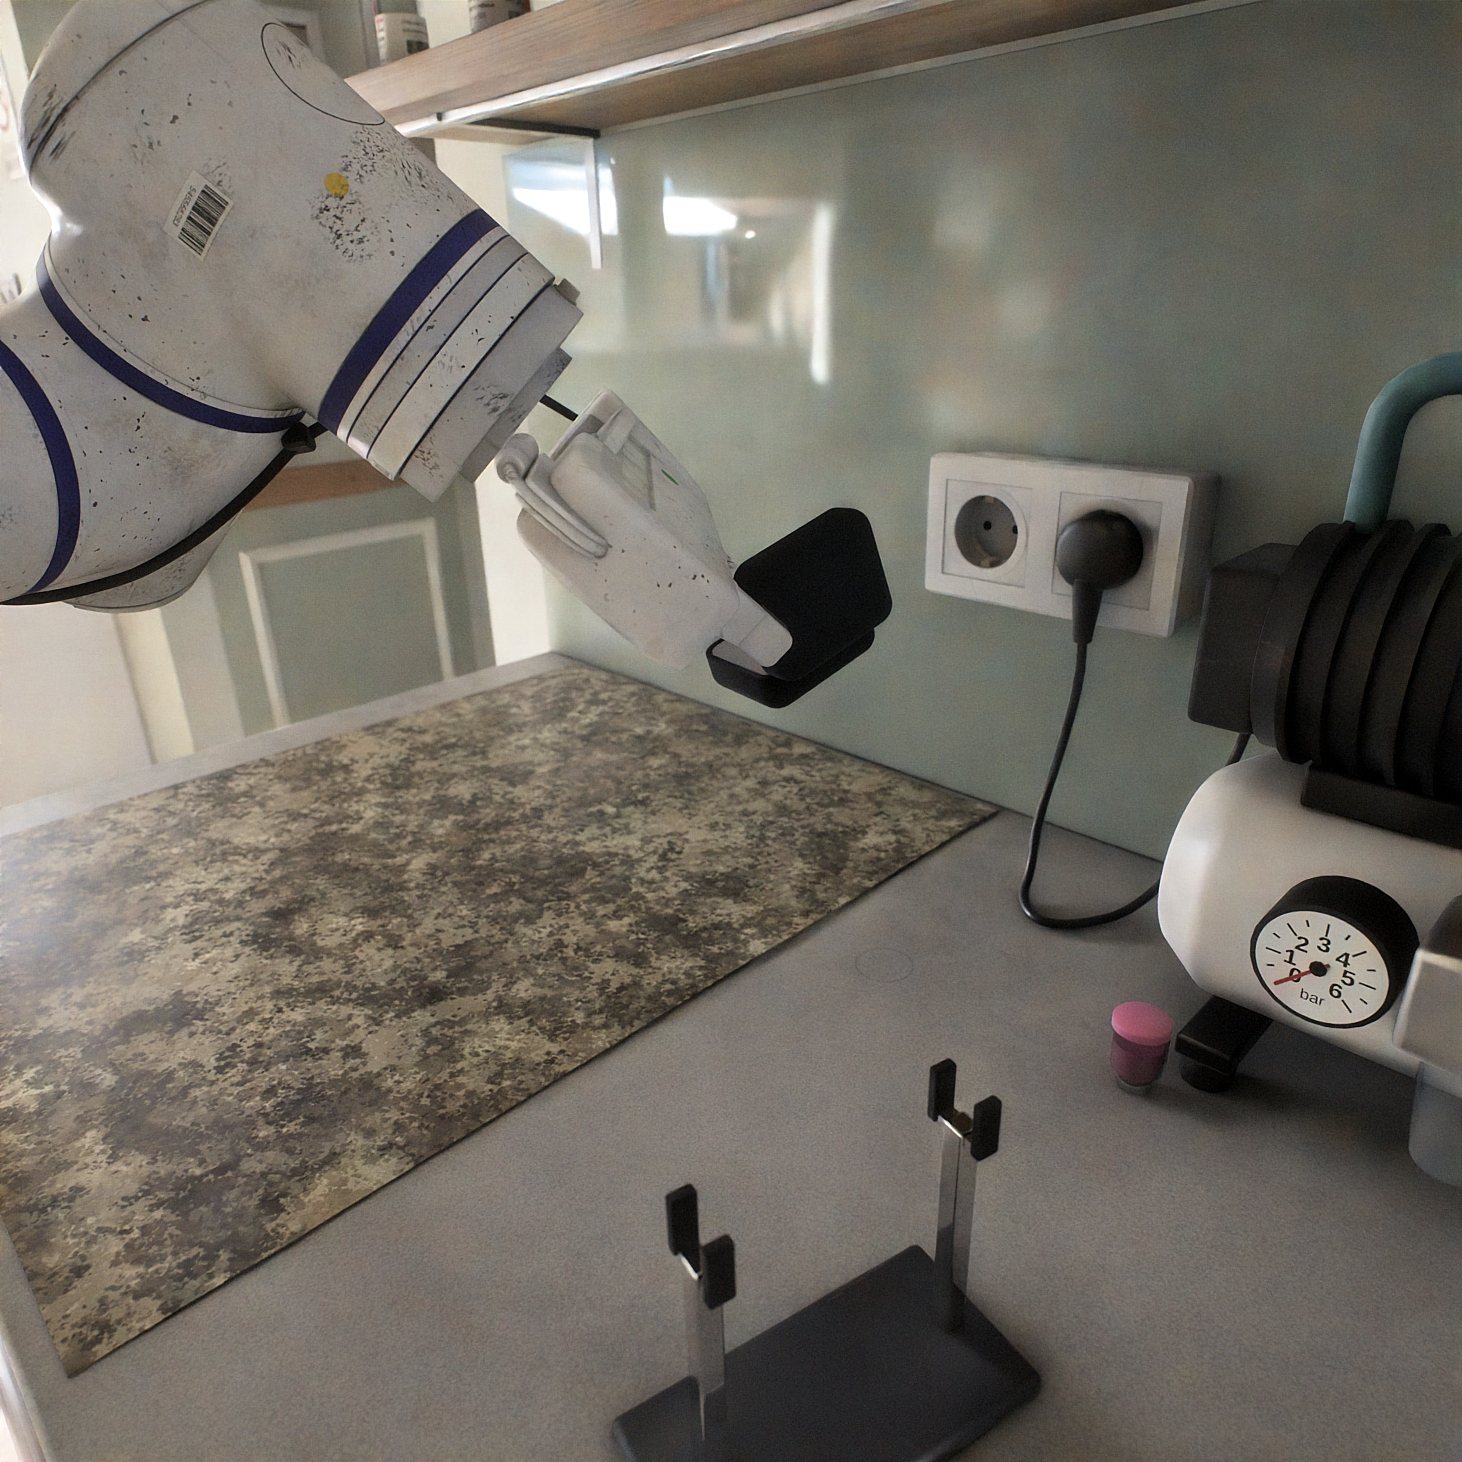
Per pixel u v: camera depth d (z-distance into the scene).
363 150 0.342
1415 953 0.322
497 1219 0.387
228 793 0.737
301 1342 0.343
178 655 2.026
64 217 0.348
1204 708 0.416
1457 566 0.350
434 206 0.352
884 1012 0.493
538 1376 0.330
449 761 0.778
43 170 0.331
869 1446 0.299
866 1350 0.327
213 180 0.325
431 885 0.611
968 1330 0.332
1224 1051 0.429
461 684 0.941
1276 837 0.401
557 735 0.819
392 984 0.522
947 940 0.547
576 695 0.902
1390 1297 0.348
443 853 0.647
